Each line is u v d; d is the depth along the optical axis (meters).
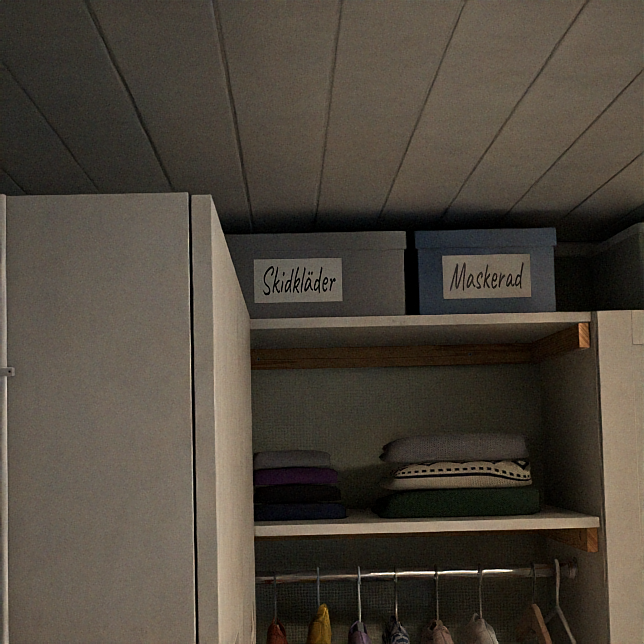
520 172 2.291
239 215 2.652
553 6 1.411
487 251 2.640
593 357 2.542
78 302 1.237
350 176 2.288
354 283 2.631
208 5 1.380
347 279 2.631
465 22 1.457
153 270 1.241
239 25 1.450
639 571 2.478
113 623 1.215
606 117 1.909
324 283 2.629
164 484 1.225
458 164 2.213
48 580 1.217
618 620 2.470
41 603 1.215
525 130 1.978
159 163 2.154
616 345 2.510
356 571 2.715
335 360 3.058
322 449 3.065
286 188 2.384
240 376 1.902
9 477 1.223
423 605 3.042
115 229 1.243
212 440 1.231
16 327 1.234
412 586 3.045
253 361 3.054
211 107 1.798
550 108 1.849
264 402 3.070
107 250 1.241
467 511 2.609
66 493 1.223
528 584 3.051
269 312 2.621
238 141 2.020
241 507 1.828
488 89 1.741
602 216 2.772
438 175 2.300
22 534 1.219
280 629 2.890
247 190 2.404
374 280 2.633
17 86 1.672
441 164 2.209
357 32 1.483
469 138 2.023
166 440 1.229
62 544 1.219
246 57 1.571
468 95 1.768
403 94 1.753
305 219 2.719
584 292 3.106
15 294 1.236
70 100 1.743
